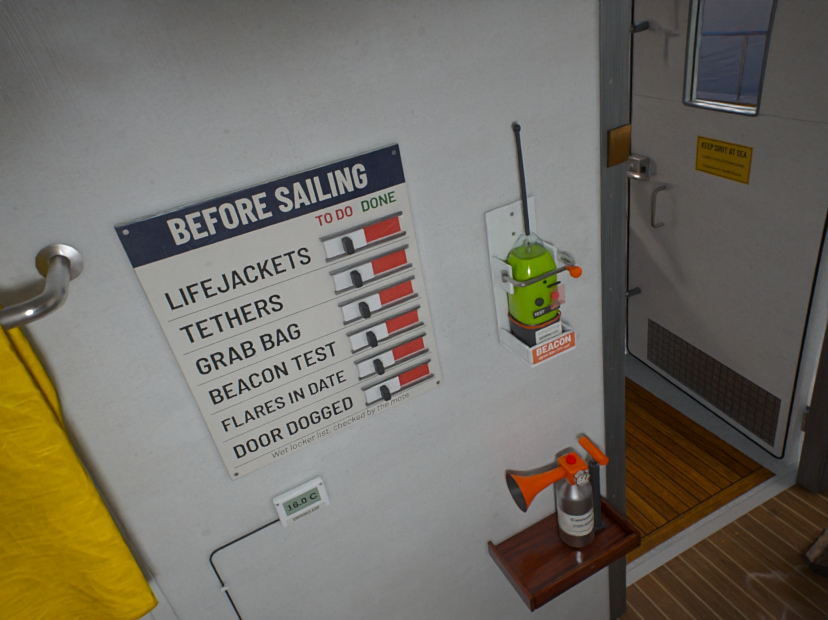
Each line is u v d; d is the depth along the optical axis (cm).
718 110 204.6
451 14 93.1
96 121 78.3
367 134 94.5
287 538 120.3
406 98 95.1
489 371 126.9
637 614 193.3
